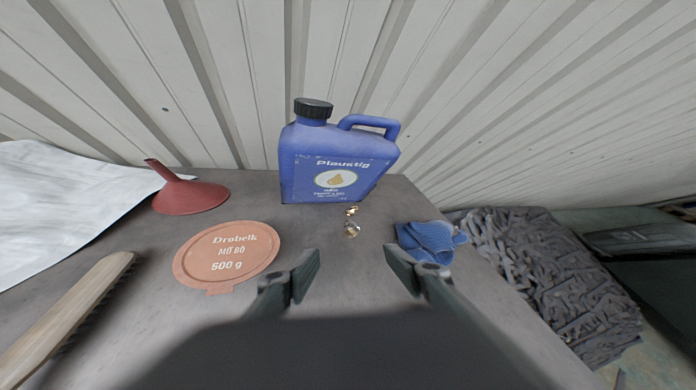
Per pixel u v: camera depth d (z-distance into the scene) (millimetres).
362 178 293
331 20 209
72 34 198
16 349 135
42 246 209
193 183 290
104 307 182
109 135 315
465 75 298
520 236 931
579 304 804
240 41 216
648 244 1089
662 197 2131
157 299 196
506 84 325
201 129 329
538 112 408
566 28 251
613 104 417
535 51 278
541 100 374
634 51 298
